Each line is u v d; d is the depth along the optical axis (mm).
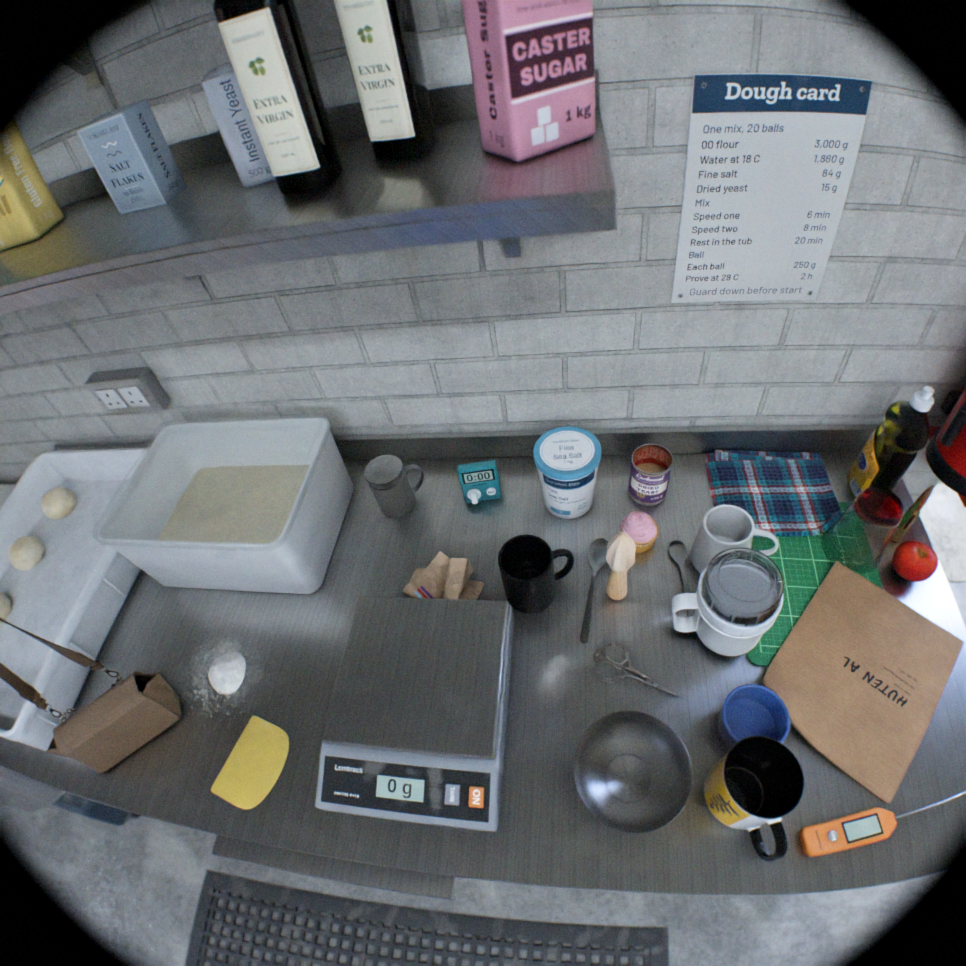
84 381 997
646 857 579
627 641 755
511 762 673
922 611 707
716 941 1122
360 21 421
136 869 1380
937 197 569
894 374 788
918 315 702
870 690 649
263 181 541
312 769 698
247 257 474
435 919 1242
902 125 515
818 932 1080
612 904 1217
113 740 703
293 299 810
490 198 418
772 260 674
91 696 807
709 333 780
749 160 581
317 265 760
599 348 824
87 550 1009
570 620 788
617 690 713
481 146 511
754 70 508
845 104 512
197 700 784
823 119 530
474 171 465
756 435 907
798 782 511
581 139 480
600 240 689
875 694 645
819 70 493
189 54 541
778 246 658
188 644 851
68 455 1089
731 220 641
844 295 699
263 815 664
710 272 701
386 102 475
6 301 530
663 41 501
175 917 1287
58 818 1489
